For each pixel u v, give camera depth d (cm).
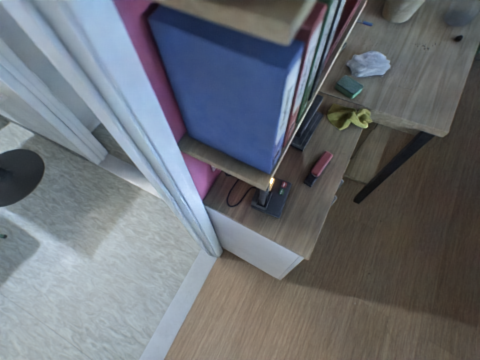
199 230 118.3
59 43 36.9
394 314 161.6
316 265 174.3
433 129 113.0
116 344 162.1
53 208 201.5
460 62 126.2
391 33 137.0
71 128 179.3
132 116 47.8
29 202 204.7
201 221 108.0
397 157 136.3
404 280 168.9
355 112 111.7
